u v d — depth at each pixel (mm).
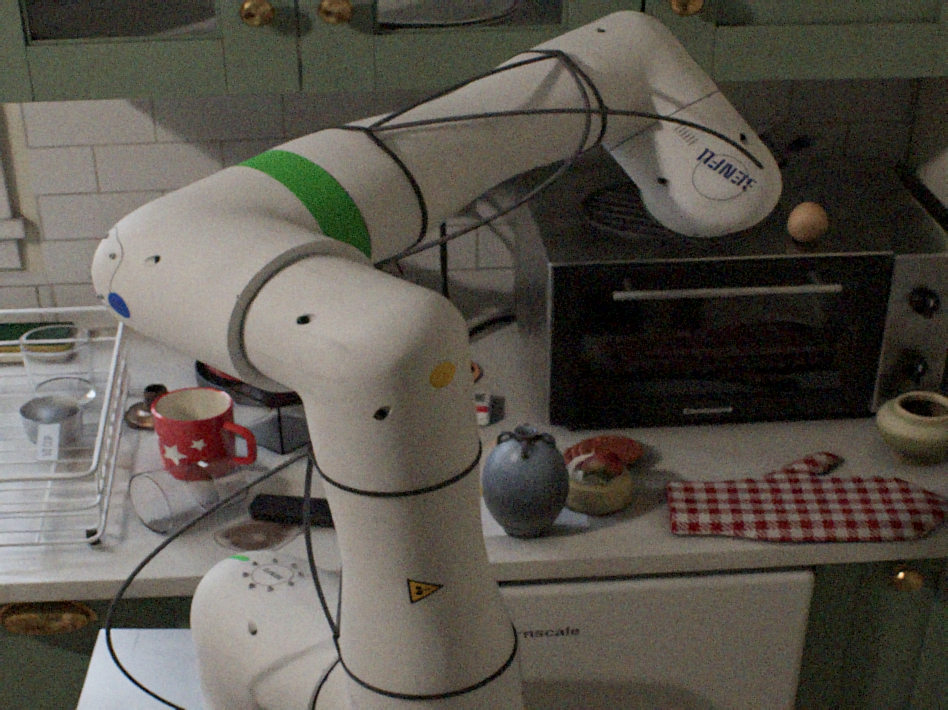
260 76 1732
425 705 1215
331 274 1071
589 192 2050
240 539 1794
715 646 1856
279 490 1884
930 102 2113
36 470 1921
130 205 2153
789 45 1762
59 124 2079
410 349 1025
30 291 2214
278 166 1190
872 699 1994
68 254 2187
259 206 1158
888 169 2123
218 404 1920
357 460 1080
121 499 1866
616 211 1996
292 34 1708
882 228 1950
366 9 1700
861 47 1770
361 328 1027
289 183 1178
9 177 2124
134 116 2082
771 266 1872
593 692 1882
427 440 1071
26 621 1771
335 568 1747
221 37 1708
